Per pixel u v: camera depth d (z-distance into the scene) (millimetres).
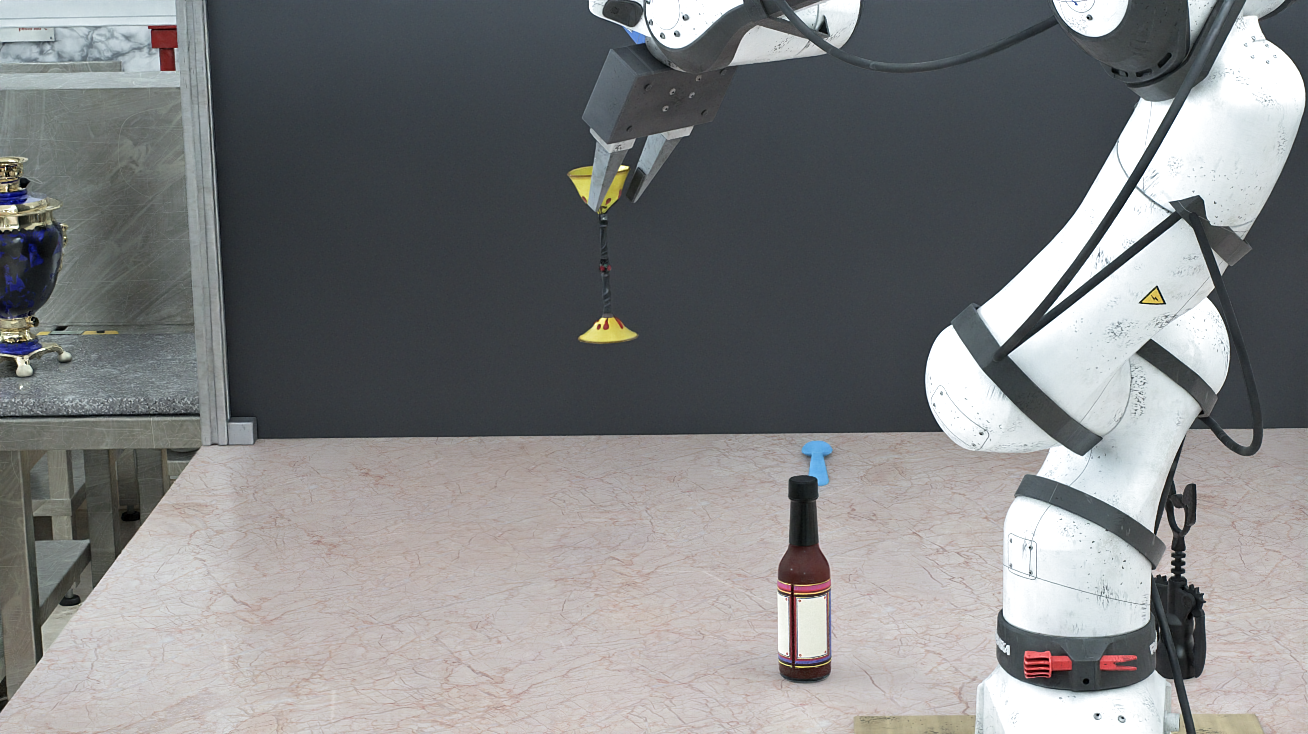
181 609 2725
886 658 2546
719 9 2156
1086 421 2080
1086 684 2112
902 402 3297
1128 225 1988
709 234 3261
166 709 2459
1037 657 2109
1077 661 2108
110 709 2462
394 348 3307
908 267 3260
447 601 2732
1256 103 1915
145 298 3980
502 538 2929
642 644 2598
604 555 2865
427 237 3275
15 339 3635
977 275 3259
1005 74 3205
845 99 3219
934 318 3272
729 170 3243
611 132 2370
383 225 3274
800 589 2466
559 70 3225
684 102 2407
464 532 2953
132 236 3960
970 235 3249
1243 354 1978
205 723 2423
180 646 2620
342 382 3319
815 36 2074
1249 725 2336
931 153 3229
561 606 2709
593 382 3307
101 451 4356
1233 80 1916
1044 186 3232
